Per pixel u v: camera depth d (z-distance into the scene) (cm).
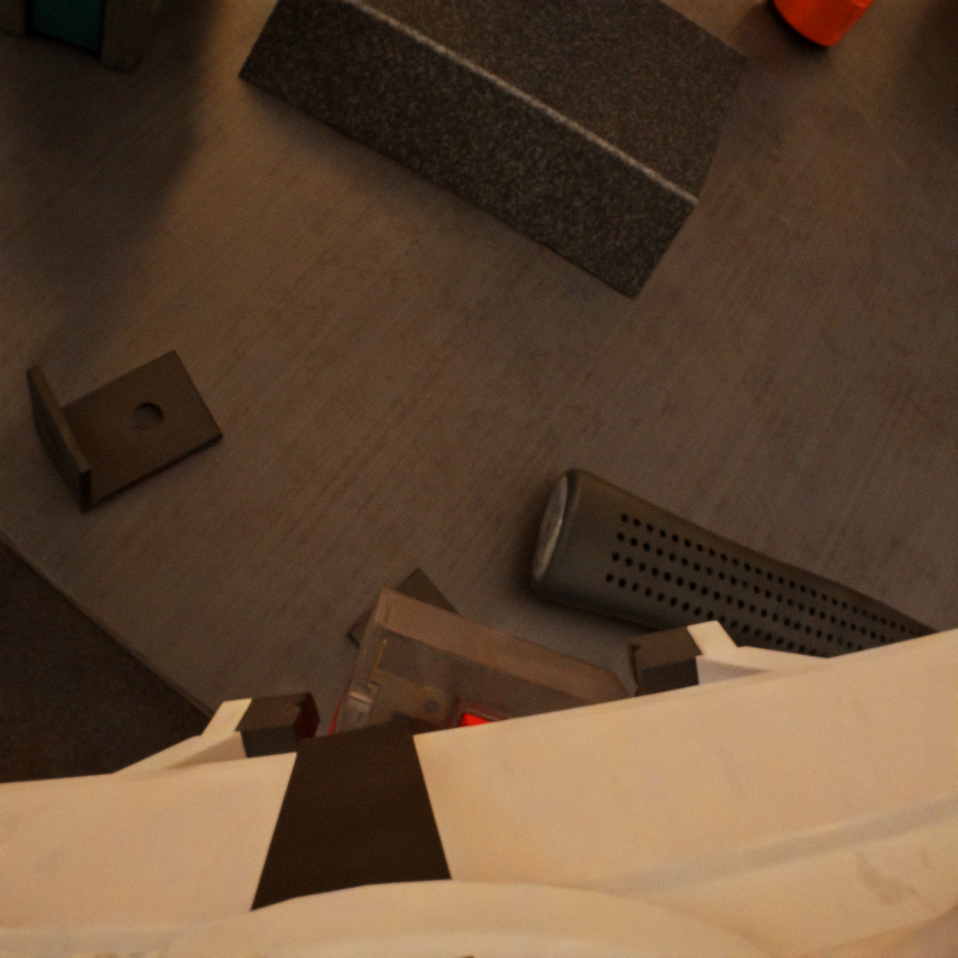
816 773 8.6
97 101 26.3
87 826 9.9
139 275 25.6
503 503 27.7
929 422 34.4
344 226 28.0
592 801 9.0
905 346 34.8
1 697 97.4
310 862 6.8
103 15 24.7
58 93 25.9
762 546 30.4
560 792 9.3
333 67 27.9
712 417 30.9
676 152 29.7
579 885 7.8
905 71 39.3
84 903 8.3
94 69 26.5
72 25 25.3
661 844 8.0
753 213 33.6
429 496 27.0
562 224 29.9
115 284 25.3
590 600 26.3
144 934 7.9
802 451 31.9
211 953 5.3
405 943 5.0
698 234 32.5
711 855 7.8
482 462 27.8
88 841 9.6
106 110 26.3
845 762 8.7
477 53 28.1
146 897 8.4
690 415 30.6
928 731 8.9
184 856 9.1
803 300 33.5
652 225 29.9
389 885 5.6
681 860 7.8
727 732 9.8
